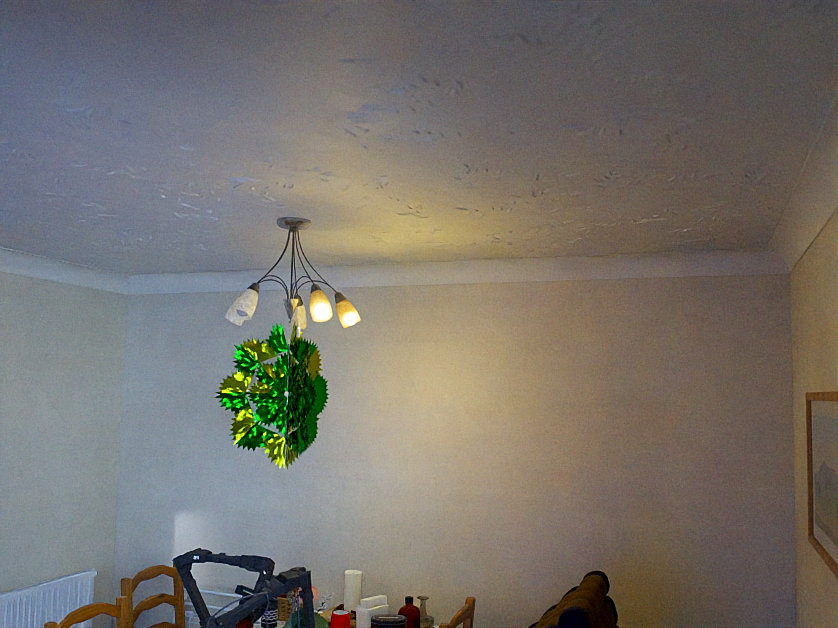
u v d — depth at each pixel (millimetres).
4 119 1651
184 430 3881
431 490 3390
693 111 1539
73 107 1577
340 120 1640
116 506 3984
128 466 3982
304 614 2404
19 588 3295
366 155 1883
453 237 2867
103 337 3924
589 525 3137
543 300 3303
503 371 3332
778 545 2881
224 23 1204
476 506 3311
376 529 3461
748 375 2984
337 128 1691
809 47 1236
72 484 3700
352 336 3604
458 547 3320
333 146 1818
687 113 1551
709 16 1146
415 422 3450
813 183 1985
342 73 1393
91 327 3845
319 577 3535
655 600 3016
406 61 1337
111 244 3129
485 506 3298
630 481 3099
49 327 3587
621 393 3148
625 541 3080
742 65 1315
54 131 1730
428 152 1851
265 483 3685
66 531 3655
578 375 3217
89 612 2636
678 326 3097
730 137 1688
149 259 3488
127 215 2589
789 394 2925
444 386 3419
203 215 2573
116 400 4004
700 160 1861
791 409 2917
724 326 3034
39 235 2960
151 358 4000
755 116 1555
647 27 1189
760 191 2126
